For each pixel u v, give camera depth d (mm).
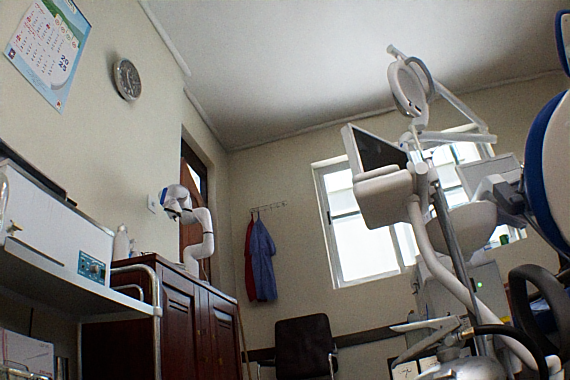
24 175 842
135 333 1205
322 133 3932
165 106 2583
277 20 2804
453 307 1072
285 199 3681
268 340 3078
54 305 1091
